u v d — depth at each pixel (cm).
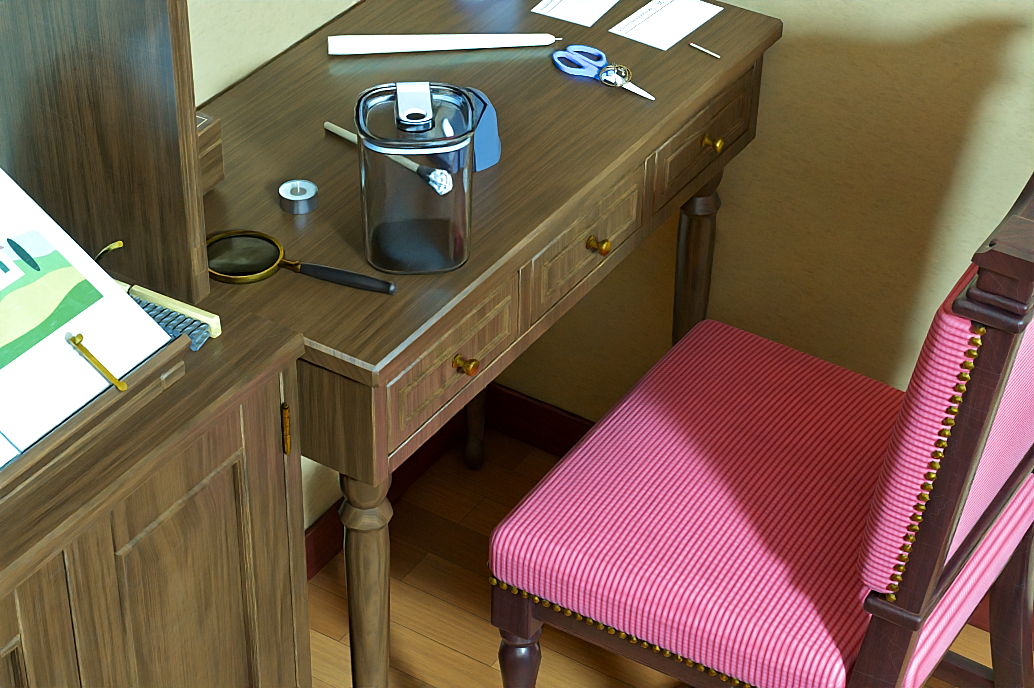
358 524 211.0
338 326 197.8
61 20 187.0
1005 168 245.3
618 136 225.9
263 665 209.9
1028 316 175.2
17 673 175.6
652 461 226.9
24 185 201.2
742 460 226.1
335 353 194.8
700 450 227.7
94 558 179.2
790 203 264.1
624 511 221.3
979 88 242.0
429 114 199.8
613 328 290.4
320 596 283.0
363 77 235.0
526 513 223.0
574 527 220.6
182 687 198.6
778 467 225.2
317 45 240.6
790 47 252.9
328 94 231.9
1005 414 191.8
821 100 254.2
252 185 216.9
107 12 183.4
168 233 193.4
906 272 259.8
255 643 207.0
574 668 273.2
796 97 255.9
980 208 249.7
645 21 246.4
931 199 252.7
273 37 238.8
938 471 188.0
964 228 252.3
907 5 241.8
